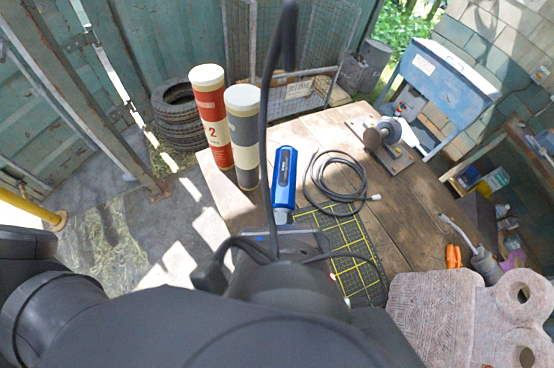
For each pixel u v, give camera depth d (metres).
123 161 0.873
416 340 0.228
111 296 0.908
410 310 0.273
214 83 0.252
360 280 0.365
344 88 2.169
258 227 0.222
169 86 1.265
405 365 0.057
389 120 0.498
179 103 1.518
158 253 1.084
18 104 0.675
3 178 0.724
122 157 0.851
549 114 0.866
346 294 0.348
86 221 1.086
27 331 0.054
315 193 0.456
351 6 1.105
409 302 0.285
